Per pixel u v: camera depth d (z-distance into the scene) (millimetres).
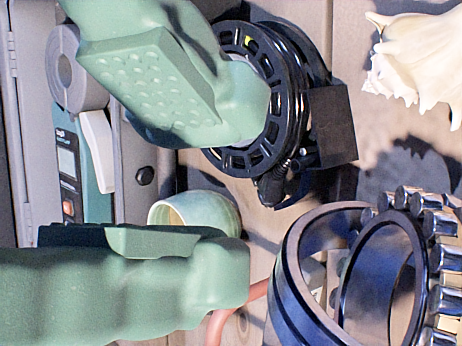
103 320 103
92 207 668
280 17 472
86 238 111
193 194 531
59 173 691
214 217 518
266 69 430
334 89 424
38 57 716
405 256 377
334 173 456
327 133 418
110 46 123
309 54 439
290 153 439
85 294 100
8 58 707
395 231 357
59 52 639
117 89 135
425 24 336
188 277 126
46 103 735
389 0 396
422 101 334
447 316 278
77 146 644
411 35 335
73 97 634
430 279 293
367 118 427
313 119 408
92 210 669
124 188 584
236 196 555
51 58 656
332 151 419
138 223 605
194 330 652
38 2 696
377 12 405
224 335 611
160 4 121
